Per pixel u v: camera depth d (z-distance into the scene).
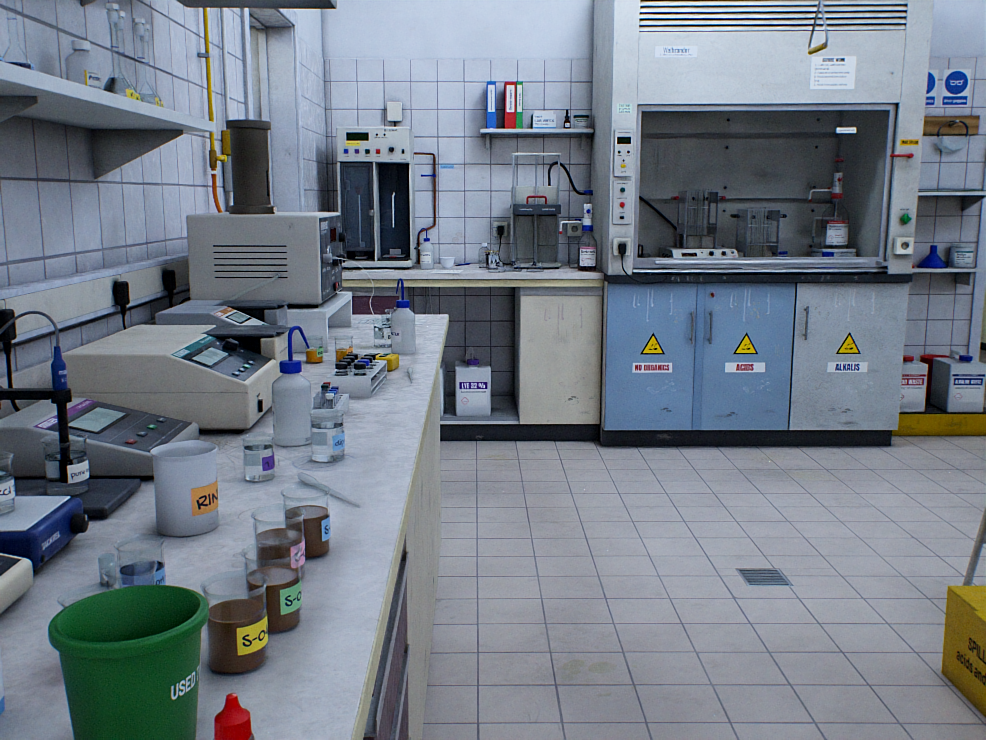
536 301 5.006
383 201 5.317
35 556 0.998
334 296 2.770
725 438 5.074
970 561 3.143
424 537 2.278
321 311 2.418
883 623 2.989
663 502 4.148
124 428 1.414
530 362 5.060
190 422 1.518
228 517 1.190
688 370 4.934
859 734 2.377
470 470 4.629
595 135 5.336
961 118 5.517
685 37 4.647
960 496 4.246
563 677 2.645
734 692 2.570
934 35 5.466
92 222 2.151
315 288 2.458
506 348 5.729
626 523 3.881
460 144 5.527
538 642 2.849
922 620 3.011
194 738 0.700
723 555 3.540
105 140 2.146
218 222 2.428
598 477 4.513
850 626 2.965
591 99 5.494
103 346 1.652
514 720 2.430
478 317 5.696
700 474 4.565
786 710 2.483
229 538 1.117
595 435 5.187
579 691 2.571
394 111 5.444
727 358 4.926
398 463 1.428
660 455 4.897
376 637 0.869
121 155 2.152
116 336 1.769
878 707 2.502
